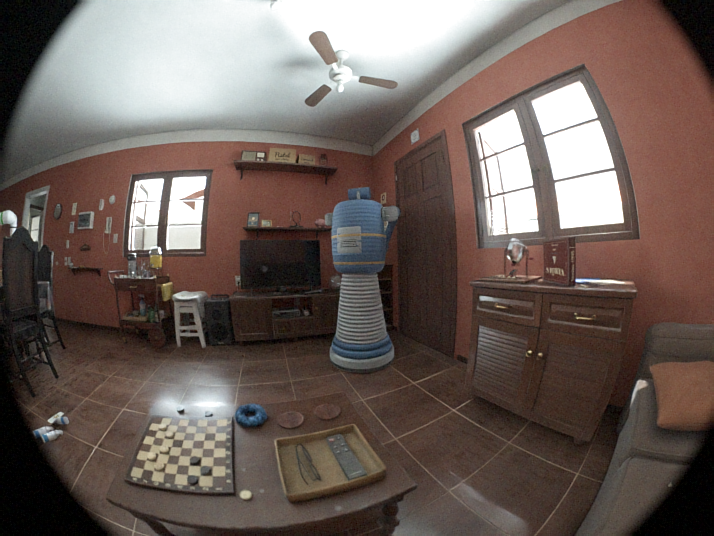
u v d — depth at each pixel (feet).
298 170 8.575
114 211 4.862
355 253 5.556
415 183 7.483
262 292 7.657
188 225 6.801
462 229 5.621
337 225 5.772
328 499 0.853
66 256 3.111
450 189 5.905
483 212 5.056
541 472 1.303
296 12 2.834
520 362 2.738
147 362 3.694
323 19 3.202
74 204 3.351
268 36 3.407
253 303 6.669
